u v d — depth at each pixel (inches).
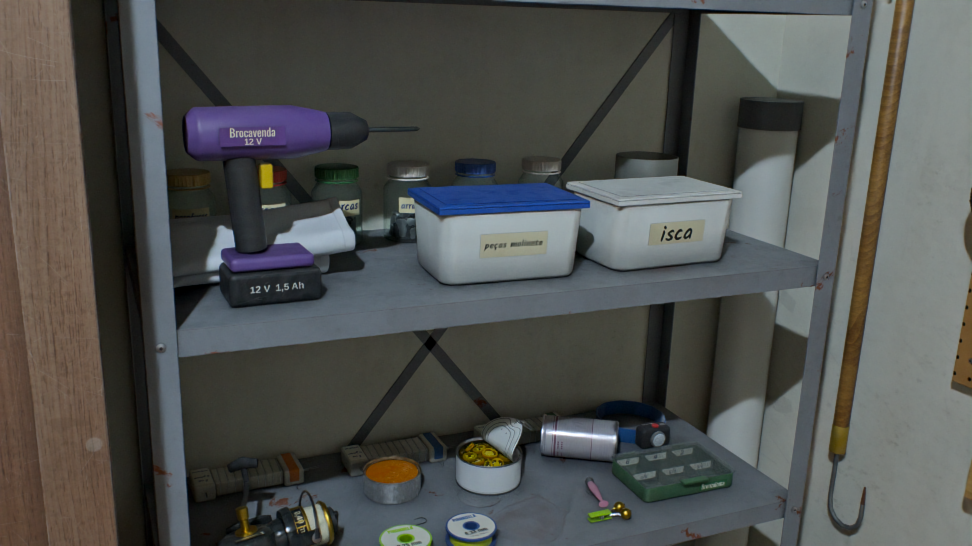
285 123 38.98
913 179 55.42
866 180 58.74
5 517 30.57
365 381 58.31
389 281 44.78
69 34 27.31
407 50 53.74
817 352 51.95
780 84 65.16
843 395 60.38
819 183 62.51
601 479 56.15
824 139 61.76
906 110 55.47
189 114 37.84
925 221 54.88
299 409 56.97
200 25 48.80
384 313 40.56
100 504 31.44
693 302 67.51
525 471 56.84
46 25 27.00
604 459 57.75
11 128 27.34
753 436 67.37
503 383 62.60
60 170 28.18
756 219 62.73
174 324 36.74
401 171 51.43
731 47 62.94
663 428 60.37
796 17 63.19
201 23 48.79
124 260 49.07
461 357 60.71
